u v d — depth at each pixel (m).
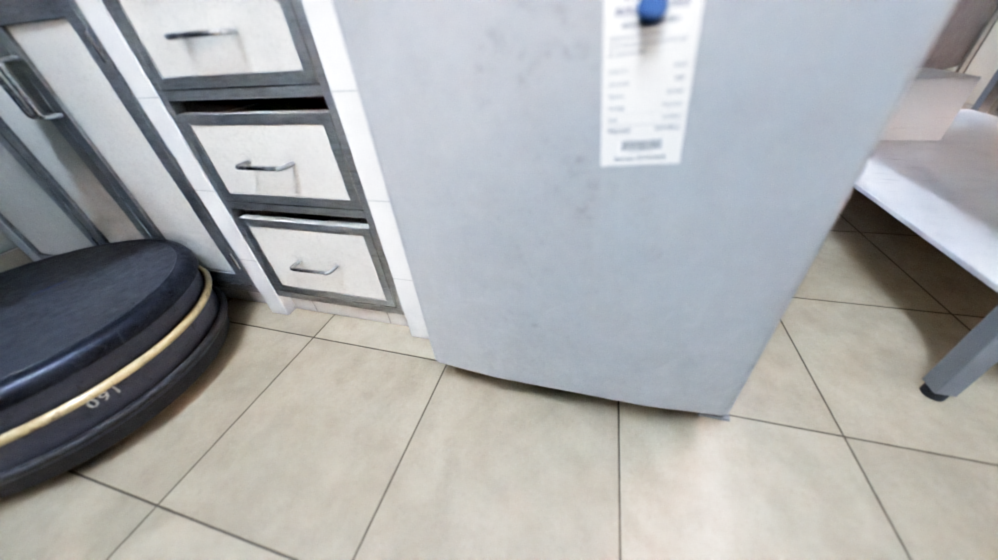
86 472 0.663
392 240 0.718
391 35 0.371
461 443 0.660
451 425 0.691
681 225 0.402
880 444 0.607
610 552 0.511
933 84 1.107
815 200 0.357
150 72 0.636
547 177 0.411
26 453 0.584
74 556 0.552
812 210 0.364
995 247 0.684
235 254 0.899
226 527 0.571
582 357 0.579
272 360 0.864
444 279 0.566
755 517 0.534
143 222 0.928
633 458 0.616
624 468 0.604
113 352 0.638
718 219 0.388
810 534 0.512
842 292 0.924
